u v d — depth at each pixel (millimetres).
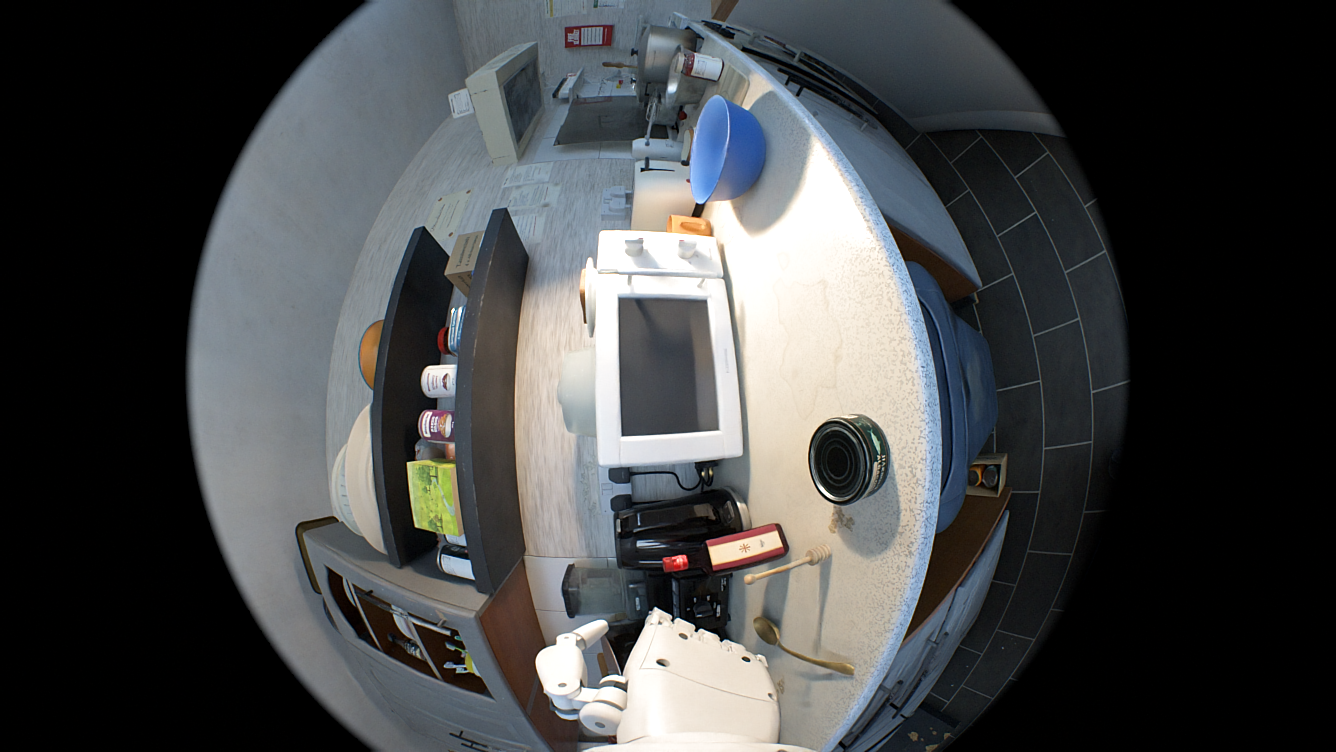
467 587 352
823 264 242
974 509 301
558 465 651
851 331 214
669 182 539
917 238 269
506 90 505
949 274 334
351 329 583
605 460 389
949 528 307
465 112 561
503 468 545
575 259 770
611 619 566
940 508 184
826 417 253
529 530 600
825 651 160
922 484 127
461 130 846
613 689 53
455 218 736
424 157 778
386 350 405
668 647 79
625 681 58
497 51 689
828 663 137
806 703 131
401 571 304
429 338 581
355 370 565
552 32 681
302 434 347
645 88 732
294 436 302
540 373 690
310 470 355
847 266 208
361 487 302
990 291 358
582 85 1044
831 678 126
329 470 454
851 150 272
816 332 268
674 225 551
